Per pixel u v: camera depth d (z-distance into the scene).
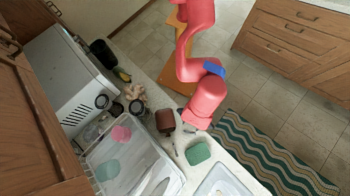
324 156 1.295
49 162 0.254
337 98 1.313
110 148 0.736
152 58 2.039
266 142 1.388
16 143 0.224
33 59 0.757
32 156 0.229
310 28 1.093
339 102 1.316
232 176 0.623
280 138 1.388
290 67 1.399
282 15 1.152
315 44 1.136
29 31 0.825
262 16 1.263
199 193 0.618
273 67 1.531
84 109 0.717
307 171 1.266
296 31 1.160
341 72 1.149
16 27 0.777
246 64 1.759
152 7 2.503
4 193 0.176
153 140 0.738
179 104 1.690
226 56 1.852
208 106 0.408
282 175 1.276
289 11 1.104
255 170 1.315
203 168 0.654
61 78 0.669
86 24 1.922
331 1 0.916
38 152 0.243
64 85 0.648
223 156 0.661
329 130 1.364
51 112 0.355
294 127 1.409
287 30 1.203
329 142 1.329
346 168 1.247
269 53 1.455
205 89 0.383
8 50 0.418
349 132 1.340
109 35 2.296
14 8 0.730
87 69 0.670
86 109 0.729
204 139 0.703
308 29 1.100
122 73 0.888
